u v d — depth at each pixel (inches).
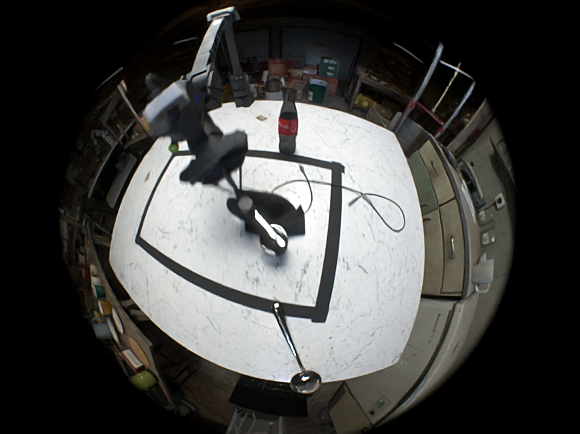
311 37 59.40
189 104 3.39
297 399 11.98
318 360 7.87
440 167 14.59
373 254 12.00
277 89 61.17
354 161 16.19
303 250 12.13
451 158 11.32
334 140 17.51
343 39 50.75
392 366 8.62
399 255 11.88
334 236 12.62
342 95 79.61
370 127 20.27
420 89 8.58
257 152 16.08
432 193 17.80
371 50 50.69
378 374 9.72
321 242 12.41
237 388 12.60
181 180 5.33
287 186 14.37
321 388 18.55
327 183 14.49
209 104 5.56
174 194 13.84
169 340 16.47
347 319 9.68
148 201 13.40
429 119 56.09
